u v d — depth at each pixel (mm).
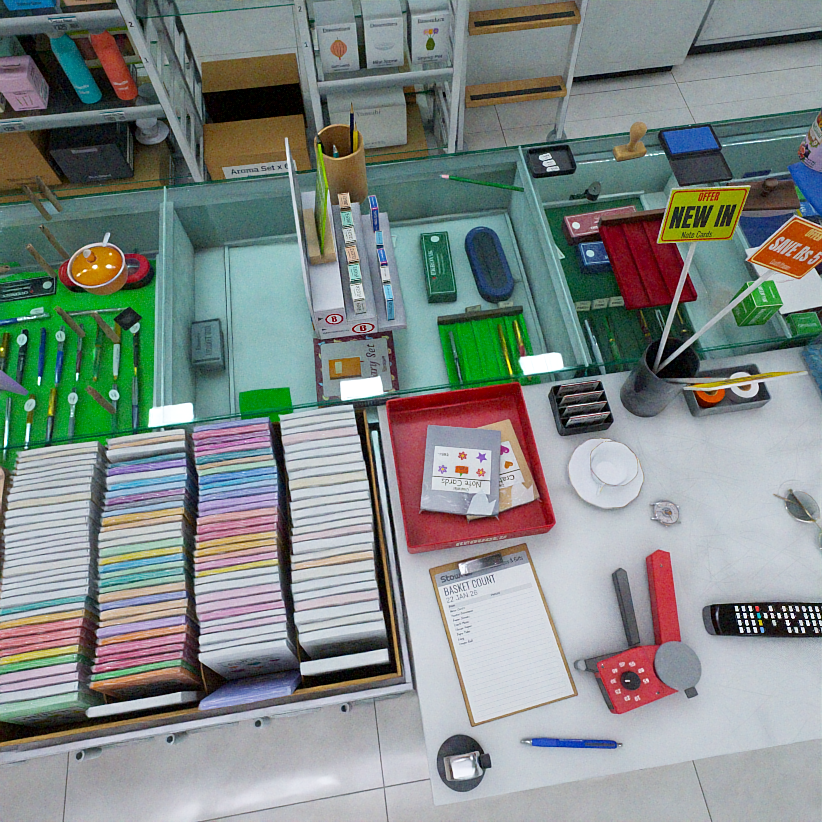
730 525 967
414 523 965
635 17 2340
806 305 1097
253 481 964
